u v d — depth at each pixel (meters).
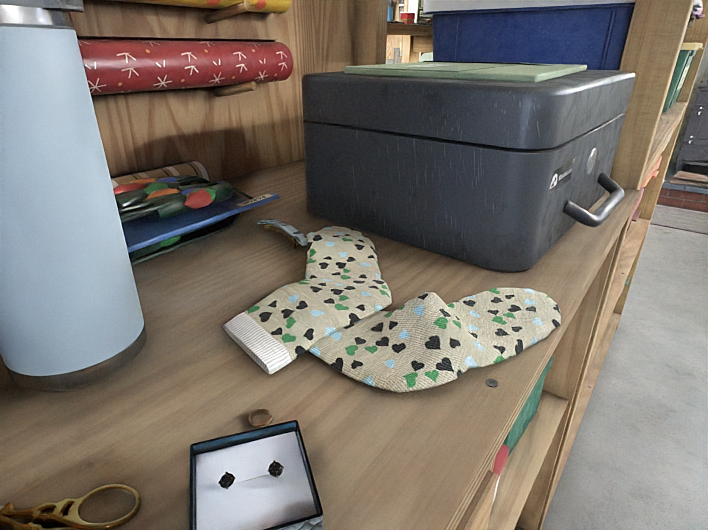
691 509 1.161
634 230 1.582
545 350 0.319
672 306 2.061
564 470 1.262
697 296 2.145
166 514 0.207
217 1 0.579
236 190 0.504
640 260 2.501
